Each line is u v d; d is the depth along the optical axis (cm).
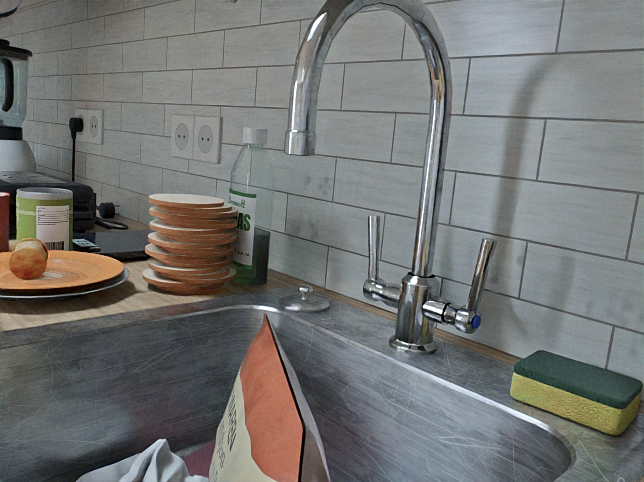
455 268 68.0
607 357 56.0
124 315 64.6
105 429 61.9
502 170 62.8
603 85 54.7
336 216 81.8
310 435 27.9
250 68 94.1
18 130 139.4
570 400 48.2
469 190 66.0
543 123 59.2
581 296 57.5
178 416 68.2
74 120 142.1
